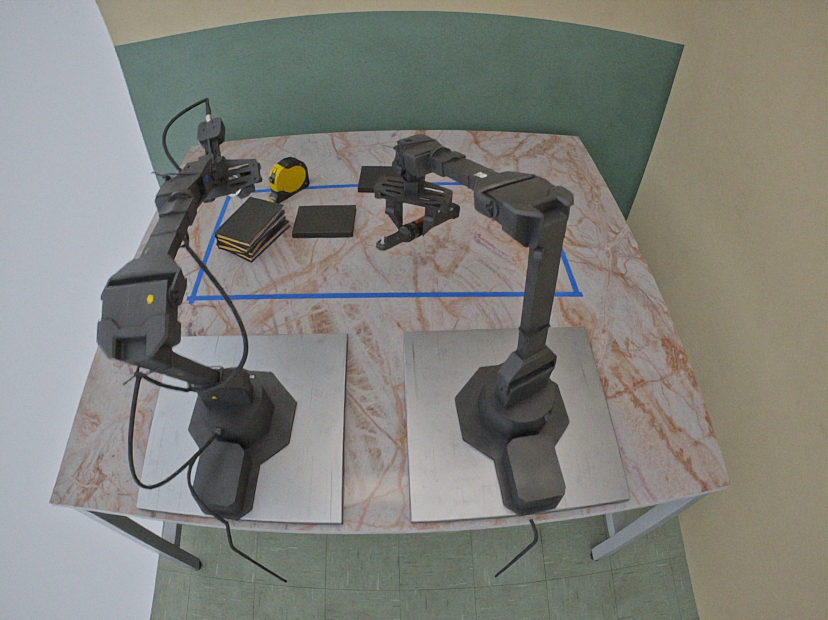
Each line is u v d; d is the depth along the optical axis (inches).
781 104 36.04
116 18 45.17
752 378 43.59
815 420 33.73
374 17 49.68
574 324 40.71
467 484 31.12
